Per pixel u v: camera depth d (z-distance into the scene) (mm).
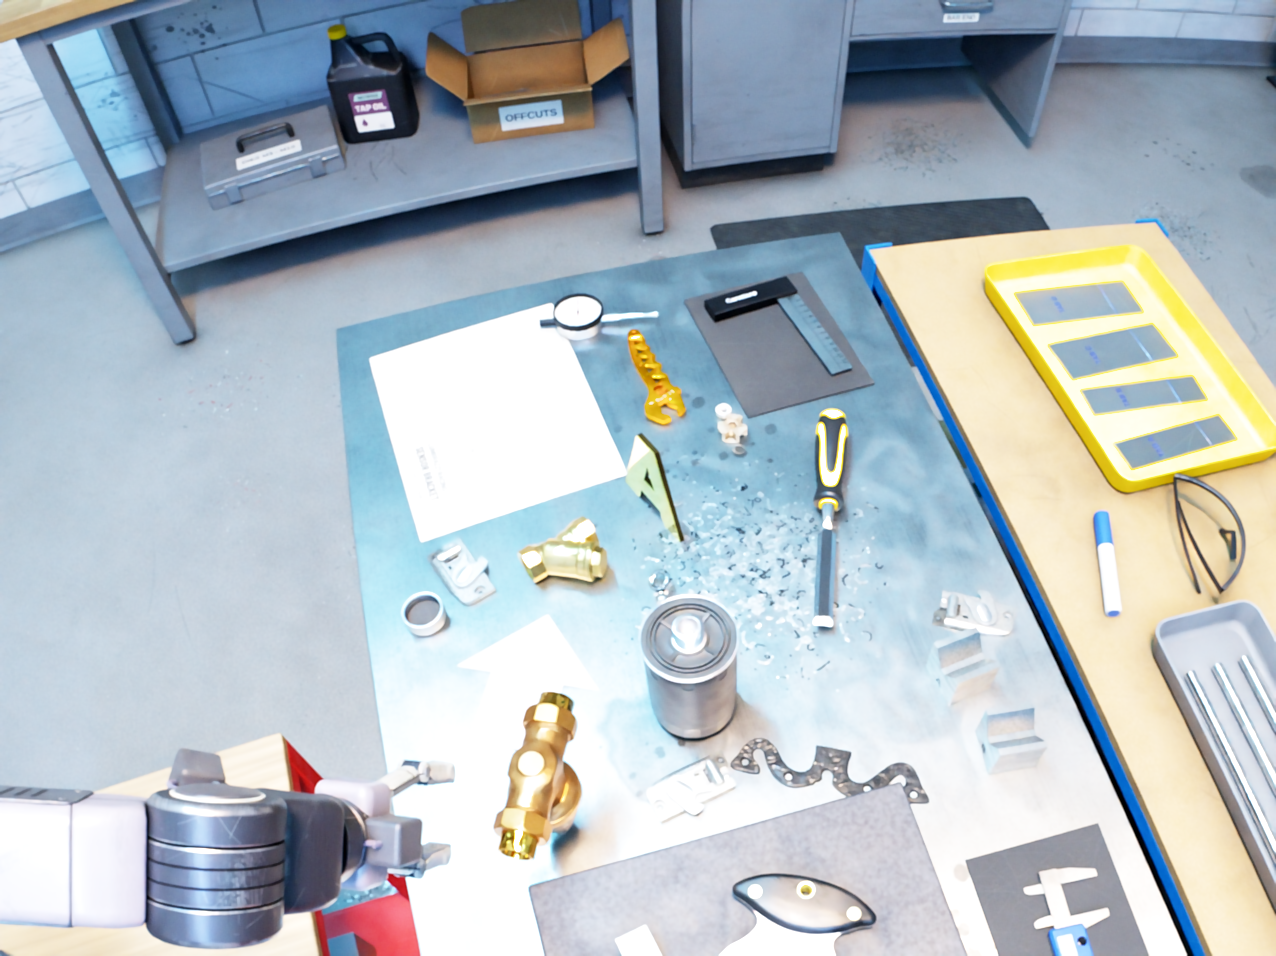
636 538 964
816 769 880
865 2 2039
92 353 2067
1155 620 1011
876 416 1056
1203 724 928
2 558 1822
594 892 736
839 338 1095
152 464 1950
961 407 1100
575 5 2153
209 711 1740
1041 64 2364
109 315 2121
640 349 1060
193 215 2013
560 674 896
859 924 730
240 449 1985
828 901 730
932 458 1040
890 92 2723
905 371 1088
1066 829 887
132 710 1723
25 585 1803
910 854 773
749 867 756
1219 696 978
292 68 2152
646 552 958
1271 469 1118
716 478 1002
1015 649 955
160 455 1962
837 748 891
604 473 991
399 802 834
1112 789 907
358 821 458
